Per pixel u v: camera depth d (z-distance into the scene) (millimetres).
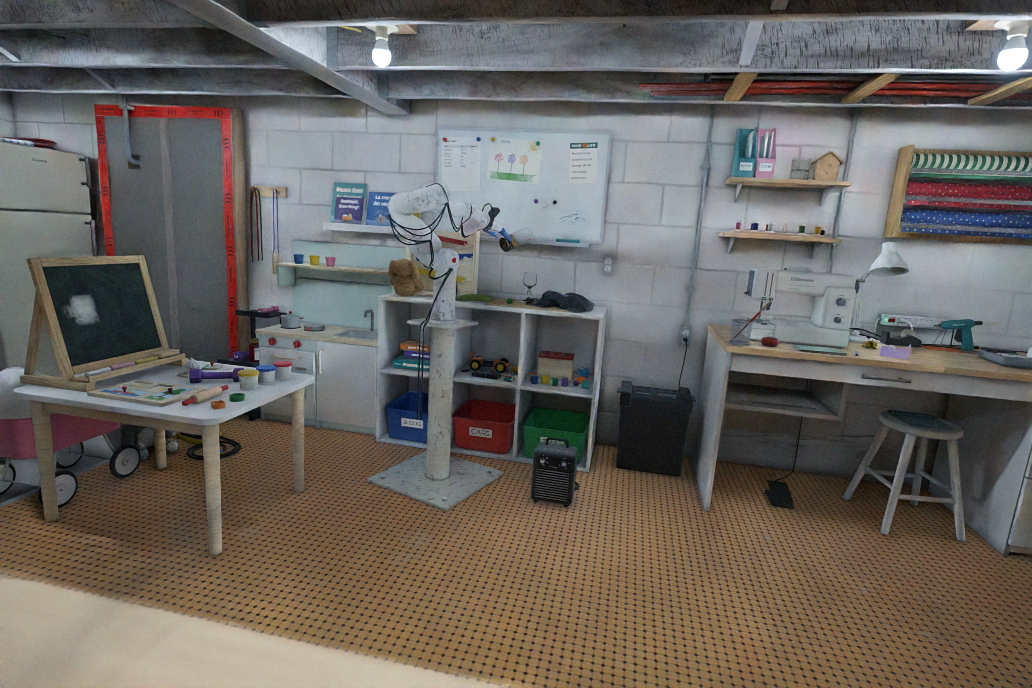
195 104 3216
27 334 3077
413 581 1777
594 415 2715
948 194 2455
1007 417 2228
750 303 2781
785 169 2643
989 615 1794
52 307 1882
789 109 2596
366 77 2470
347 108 3033
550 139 2827
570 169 2832
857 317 2692
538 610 1678
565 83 2418
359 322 3232
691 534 2178
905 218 2502
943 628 1716
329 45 2140
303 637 1508
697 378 2900
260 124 3154
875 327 2647
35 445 1925
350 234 3159
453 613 1641
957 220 2460
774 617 1716
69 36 2369
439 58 2067
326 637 1513
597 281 2919
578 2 1519
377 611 1628
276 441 2826
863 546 2172
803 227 2552
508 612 1661
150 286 2269
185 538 1931
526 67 2011
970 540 2273
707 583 1867
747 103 2307
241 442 2785
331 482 2418
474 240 2817
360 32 2109
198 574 1743
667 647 1559
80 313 1976
